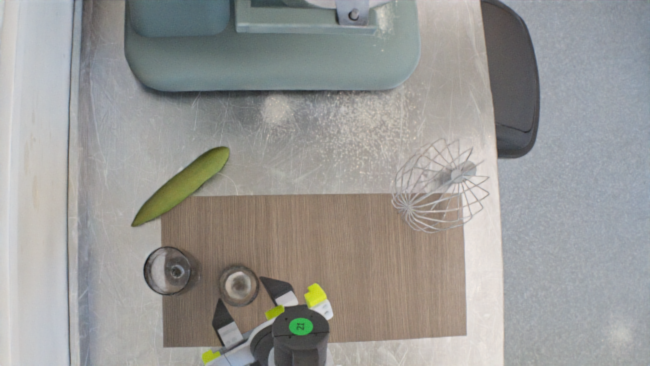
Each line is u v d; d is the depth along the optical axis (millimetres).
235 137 834
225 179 830
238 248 823
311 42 774
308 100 840
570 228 1761
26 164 600
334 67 774
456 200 837
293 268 823
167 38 768
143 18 732
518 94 1194
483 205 839
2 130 511
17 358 516
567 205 1765
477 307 830
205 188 828
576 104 1788
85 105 806
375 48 776
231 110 836
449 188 839
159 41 768
